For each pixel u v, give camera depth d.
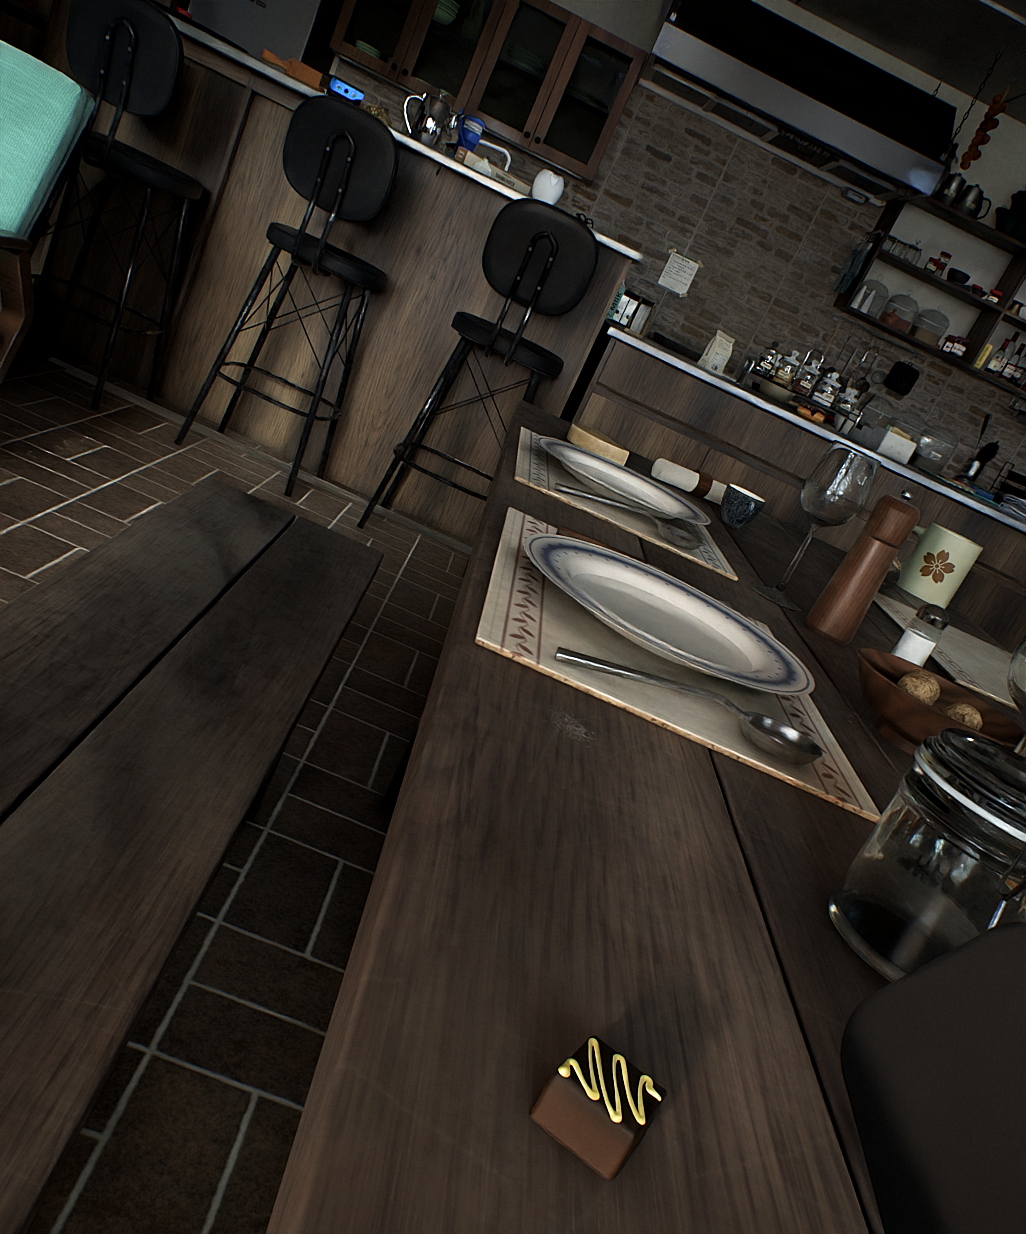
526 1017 0.365
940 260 6.283
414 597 3.191
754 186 6.347
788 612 1.245
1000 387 6.585
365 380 3.884
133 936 0.775
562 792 0.537
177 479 3.217
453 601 3.320
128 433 3.414
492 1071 0.334
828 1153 0.371
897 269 6.451
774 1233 0.325
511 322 3.805
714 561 1.307
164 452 3.400
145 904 0.810
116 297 3.871
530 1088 0.334
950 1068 0.082
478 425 3.921
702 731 0.702
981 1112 0.079
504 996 0.370
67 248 3.825
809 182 6.328
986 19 5.077
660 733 0.679
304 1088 1.331
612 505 1.279
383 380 3.882
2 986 0.687
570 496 1.277
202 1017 1.362
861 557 1.182
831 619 1.198
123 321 3.896
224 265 3.825
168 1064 1.275
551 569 0.832
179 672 1.156
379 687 2.498
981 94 6.061
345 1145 0.284
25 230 2.497
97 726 0.997
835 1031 0.445
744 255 6.466
